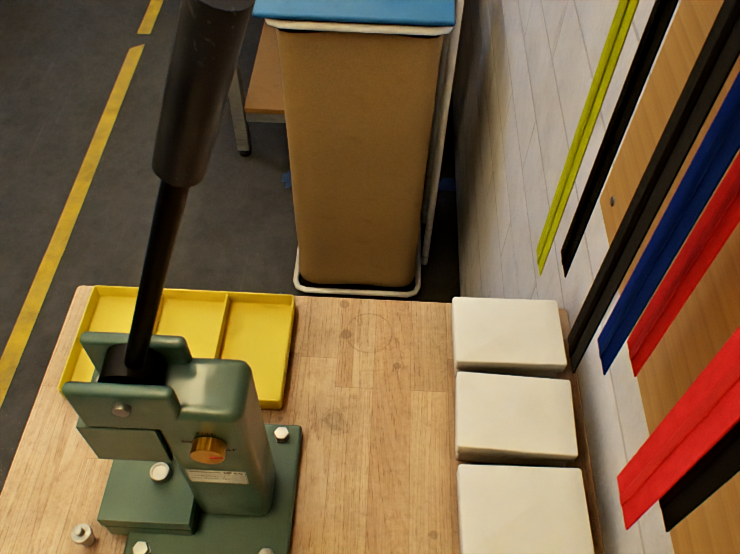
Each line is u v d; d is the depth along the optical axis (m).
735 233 0.416
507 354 0.753
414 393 0.772
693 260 0.409
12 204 2.135
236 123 2.172
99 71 2.537
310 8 1.262
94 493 0.697
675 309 0.433
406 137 1.496
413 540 0.676
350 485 0.708
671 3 0.407
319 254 1.830
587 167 0.796
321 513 0.690
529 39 1.157
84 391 0.477
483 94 1.674
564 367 0.752
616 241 0.417
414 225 1.729
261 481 0.609
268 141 2.330
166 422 0.507
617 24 0.430
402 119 1.458
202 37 0.263
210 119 0.298
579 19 0.865
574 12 0.886
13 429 1.692
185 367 0.520
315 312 0.835
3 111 2.393
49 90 2.466
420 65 1.352
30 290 1.941
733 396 0.274
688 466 0.310
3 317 1.886
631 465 0.377
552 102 0.977
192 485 0.610
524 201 1.140
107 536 0.672
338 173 1.602
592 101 0.475
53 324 1.876
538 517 0.647
